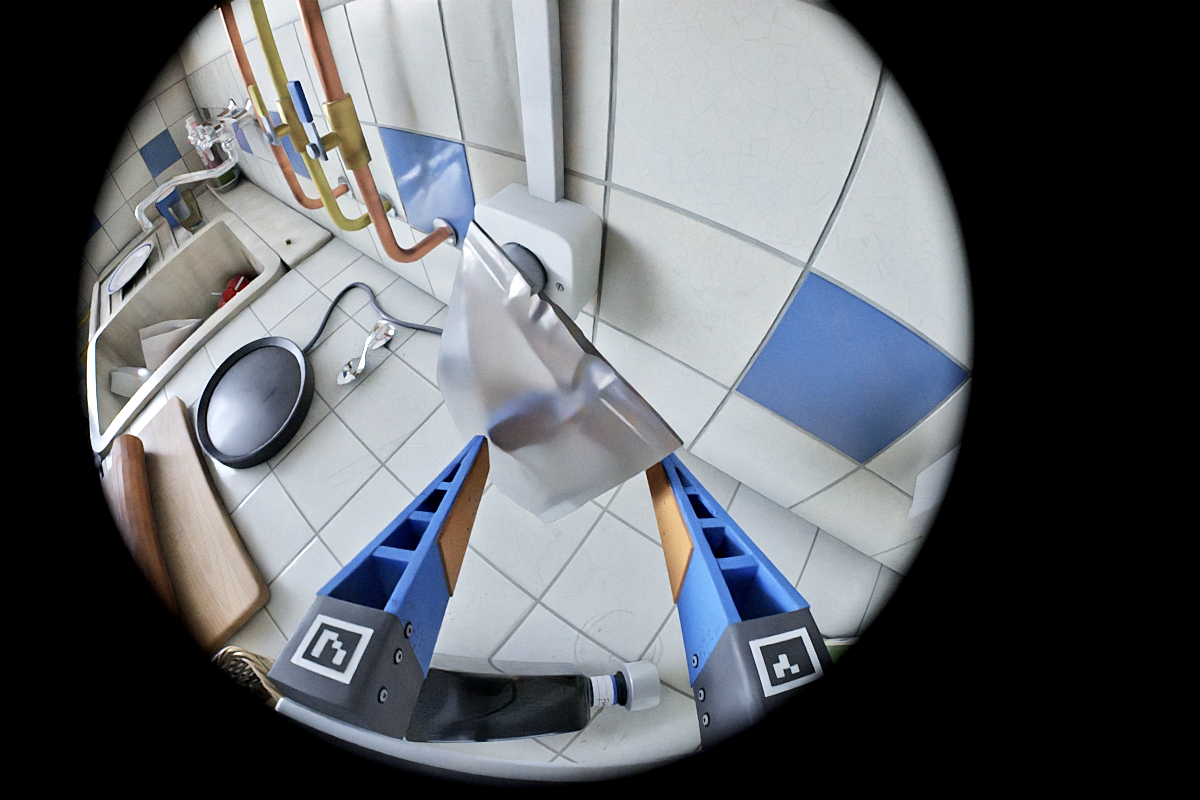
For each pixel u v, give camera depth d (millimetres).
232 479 352
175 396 405
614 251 242
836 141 112
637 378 320
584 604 272
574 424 103
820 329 173
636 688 192
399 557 75
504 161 248
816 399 201
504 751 193
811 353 186
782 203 148
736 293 199
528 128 202
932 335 121
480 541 312
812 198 136
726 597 58
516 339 108
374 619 57
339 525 324
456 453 366
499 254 101
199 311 762
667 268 222
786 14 91
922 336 127
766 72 114
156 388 434
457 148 268
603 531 310
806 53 97
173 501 311
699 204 179
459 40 195
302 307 515
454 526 94
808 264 158
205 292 759
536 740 199
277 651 240
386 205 394
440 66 219
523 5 146
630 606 267
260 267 639
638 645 245
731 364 236
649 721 200
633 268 241
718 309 215
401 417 395
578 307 260
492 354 116
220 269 772
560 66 170
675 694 213
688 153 164
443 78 225
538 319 99
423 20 196
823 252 147
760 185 150
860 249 132
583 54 160
